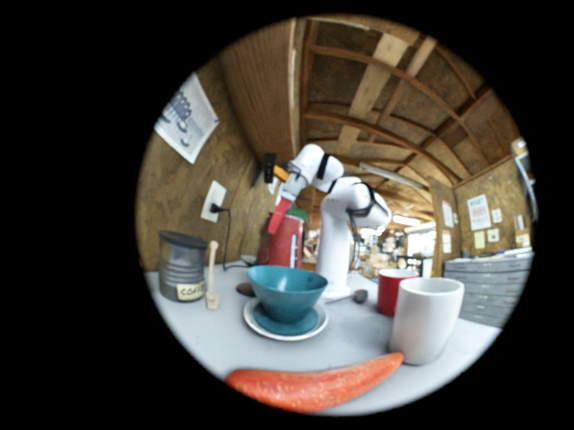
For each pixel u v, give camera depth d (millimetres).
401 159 2663
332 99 968
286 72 128
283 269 200
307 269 1066
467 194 1097
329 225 324
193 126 90
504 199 487
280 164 489
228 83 101
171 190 87
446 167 1164
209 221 226
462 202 1189
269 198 709
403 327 75
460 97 626
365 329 129
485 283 380
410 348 55
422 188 1678
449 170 1174
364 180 3542
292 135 334
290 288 182
